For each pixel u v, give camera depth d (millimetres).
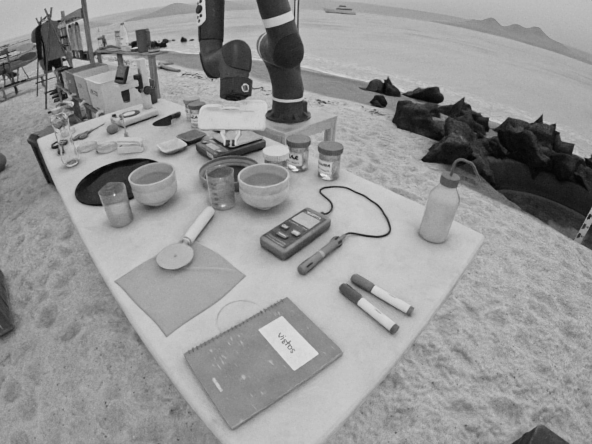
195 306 577
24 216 2032
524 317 1435
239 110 901
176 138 1220
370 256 700
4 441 823
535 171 3302
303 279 642
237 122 907
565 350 1250
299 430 407
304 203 860
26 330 1268
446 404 1110
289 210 832
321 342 515
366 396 458
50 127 2174
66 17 3555
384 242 739
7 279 1516
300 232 712
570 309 1453
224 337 516
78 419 983
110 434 962
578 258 1796
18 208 2118
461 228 790
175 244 692
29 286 1496
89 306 1437
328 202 867
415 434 1022
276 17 947
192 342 516
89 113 2819
